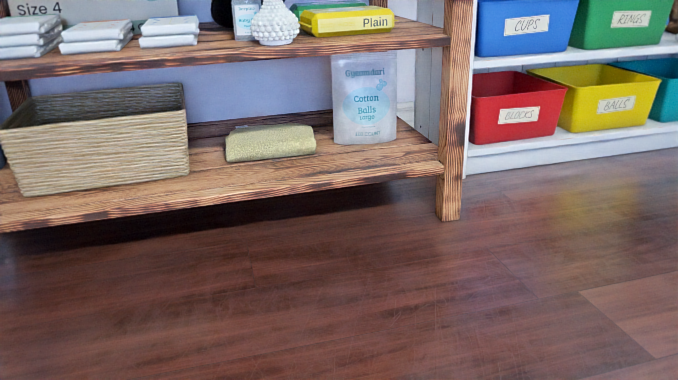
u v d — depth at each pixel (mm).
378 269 1062
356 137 1323
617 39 1458
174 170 1156
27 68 898
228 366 822
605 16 1413
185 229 1244
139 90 1343
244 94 1568
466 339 863
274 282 1031
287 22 1007
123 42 1068
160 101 1365
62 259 1133
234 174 1174
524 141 1499
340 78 1277
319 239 1182
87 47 1007
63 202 1064
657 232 1162
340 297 980
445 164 1182
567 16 1382
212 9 1154
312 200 1370
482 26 1344
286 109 1618
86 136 1069
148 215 1318
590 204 1300
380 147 1309
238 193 1084
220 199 1079
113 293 1011
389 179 1161
